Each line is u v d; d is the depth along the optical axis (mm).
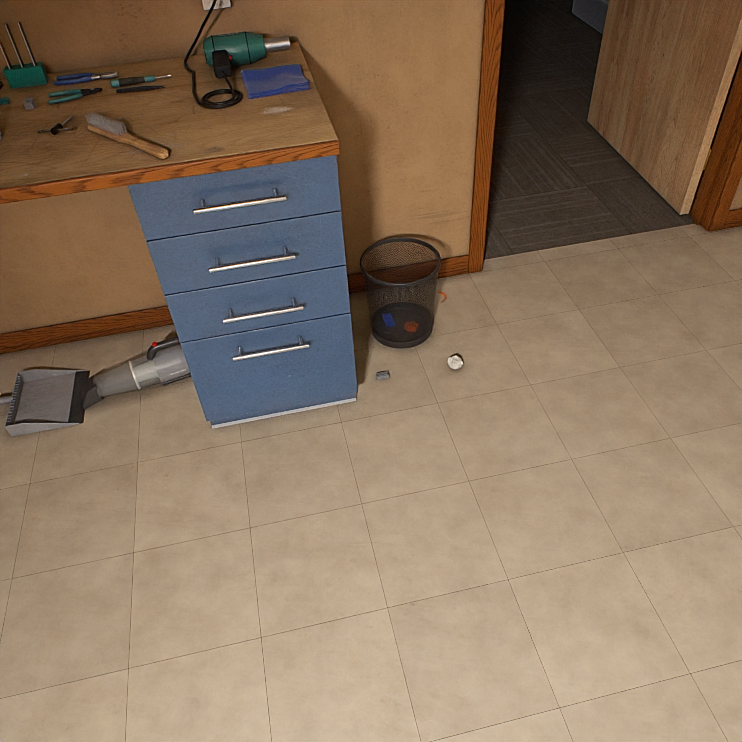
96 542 1763
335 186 1499
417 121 2086
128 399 2138
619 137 3117
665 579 1614
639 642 1509
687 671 1459
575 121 3428
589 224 2739
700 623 1533
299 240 1575
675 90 2638
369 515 1783
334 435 1990
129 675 1509
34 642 1574
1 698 1485
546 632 1535
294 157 1391
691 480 1816
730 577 1610
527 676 1467
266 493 1850
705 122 2489
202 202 1442
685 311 2320
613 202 2852
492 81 2038
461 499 1806
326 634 1556
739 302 2341
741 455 1868
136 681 1498
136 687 1489
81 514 1829
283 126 1454
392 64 1950
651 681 1447
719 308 2323
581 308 2358
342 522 1772
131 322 2352
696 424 1956
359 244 2350
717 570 1625
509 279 2498
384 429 1997
